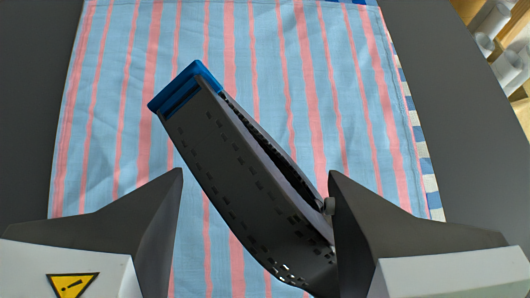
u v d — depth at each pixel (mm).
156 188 117
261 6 337
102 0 320
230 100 156
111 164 263
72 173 256
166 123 137
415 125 310
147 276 89
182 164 270
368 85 318
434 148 306
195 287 238
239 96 297
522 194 301
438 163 301
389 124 305
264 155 135
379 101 313
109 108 280
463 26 373
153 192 114
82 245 82
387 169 289
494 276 72
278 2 342
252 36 322
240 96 298
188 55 307
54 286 67
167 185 120
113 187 257
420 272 75
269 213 121
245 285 243
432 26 364
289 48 322
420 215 277
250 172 124
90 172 258
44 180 254
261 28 327
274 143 175
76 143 265
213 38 316
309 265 125
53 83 285
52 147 264
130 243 84
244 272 246
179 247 247
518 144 322
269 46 320
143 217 97
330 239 128
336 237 123
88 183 255
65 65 293
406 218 99
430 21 367
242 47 316
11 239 80
